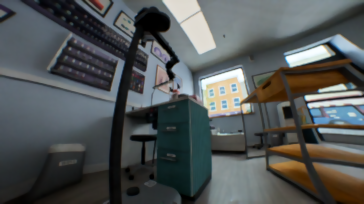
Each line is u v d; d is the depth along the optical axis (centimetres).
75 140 74.2
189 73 357.6
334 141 143.6
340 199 38.4
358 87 47.9
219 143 196.8
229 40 234.4
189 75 354.1
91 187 55.6
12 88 52.4
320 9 146.4
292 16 151.8
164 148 67.9
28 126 53.7
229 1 141.1
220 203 47.6
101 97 102.4
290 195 43.0
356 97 143.7
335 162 39.9
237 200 47.5
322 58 172.9
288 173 55.5
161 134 72.6
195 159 59.0
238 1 138.9
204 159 72.8
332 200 37.2
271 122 210.1
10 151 49.5
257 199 44.3
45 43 64.4
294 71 57.6
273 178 62.1
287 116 174.2
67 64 73.3
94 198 45.7
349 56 156.0
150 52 189.8
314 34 180.3
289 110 173.6
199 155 65.2
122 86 38.2
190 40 239.4
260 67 249.8
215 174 91.7
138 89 152.7
